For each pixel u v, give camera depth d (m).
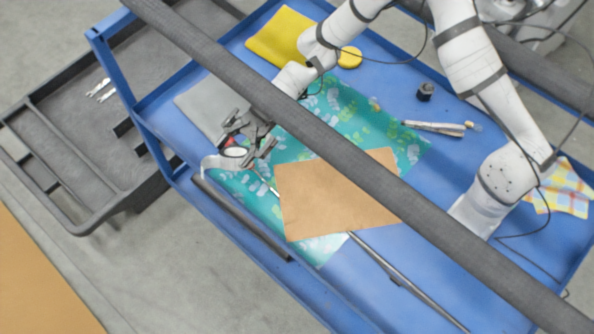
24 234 1.781
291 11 1.461
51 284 1.671
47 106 1.958
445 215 0.784
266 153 1.095
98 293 1.714
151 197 1.837
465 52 0.840
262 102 0.893
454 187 1.201
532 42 1.836
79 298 1.706
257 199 1.192
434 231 0.772
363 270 1.108
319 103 1.321
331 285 1.055
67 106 1.957
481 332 1.042
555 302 0.716
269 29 1.434
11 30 2.290
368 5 0.924
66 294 1.667
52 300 1.627
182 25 0.978
